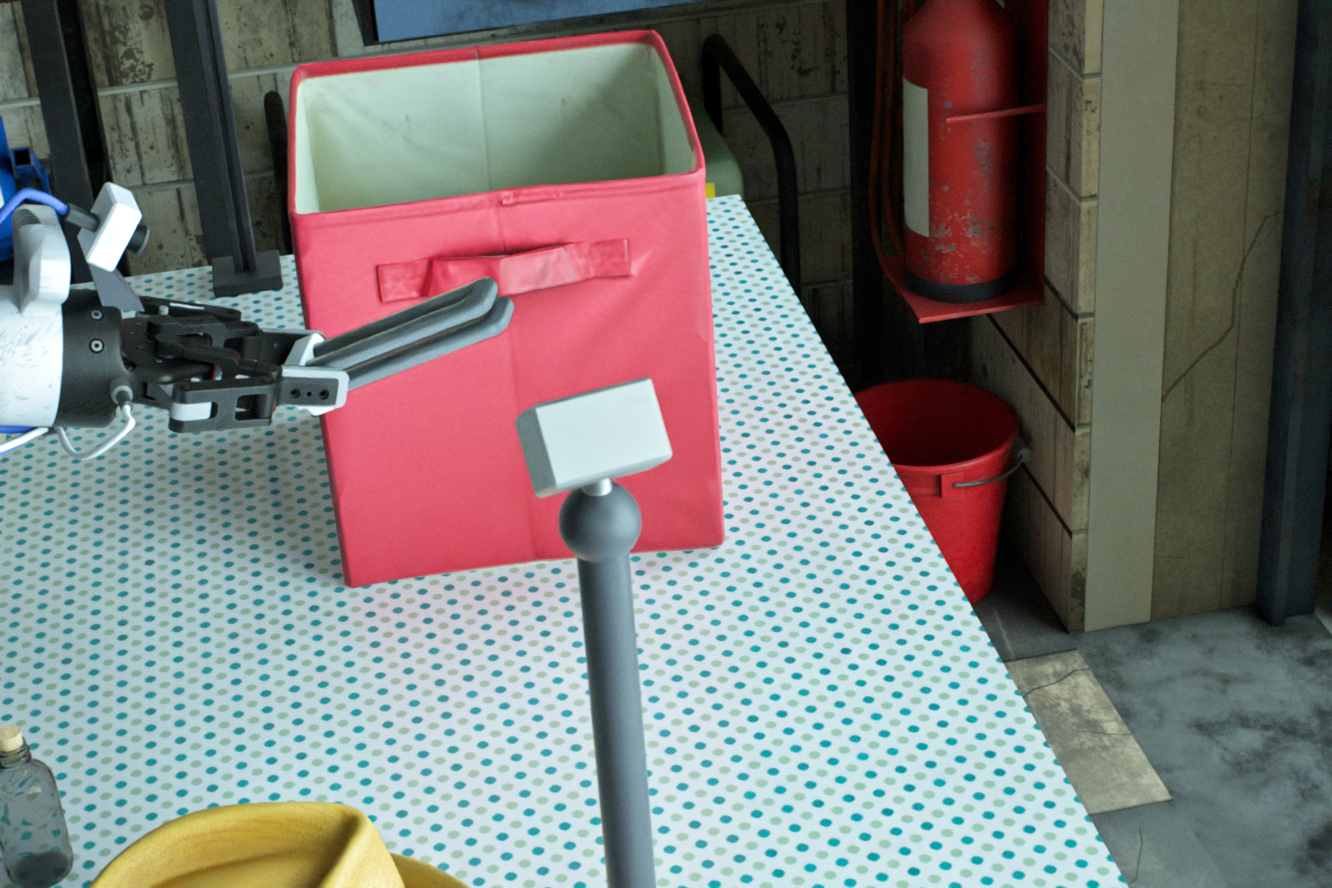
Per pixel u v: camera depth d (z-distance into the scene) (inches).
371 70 68.34
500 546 64.36
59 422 49.85
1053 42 102.02
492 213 59.44
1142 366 106.41
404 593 64.12
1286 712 106.49
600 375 62.02
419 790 56.53
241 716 59.61
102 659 62.22
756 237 82.64
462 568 64.54
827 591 62.94
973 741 56.87
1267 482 110.43
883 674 59.50
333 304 60.05
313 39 122.07
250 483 69.84
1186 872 97.47
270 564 65.83
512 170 70.24
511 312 49.98
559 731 58.25
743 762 56.72
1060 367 107.92
